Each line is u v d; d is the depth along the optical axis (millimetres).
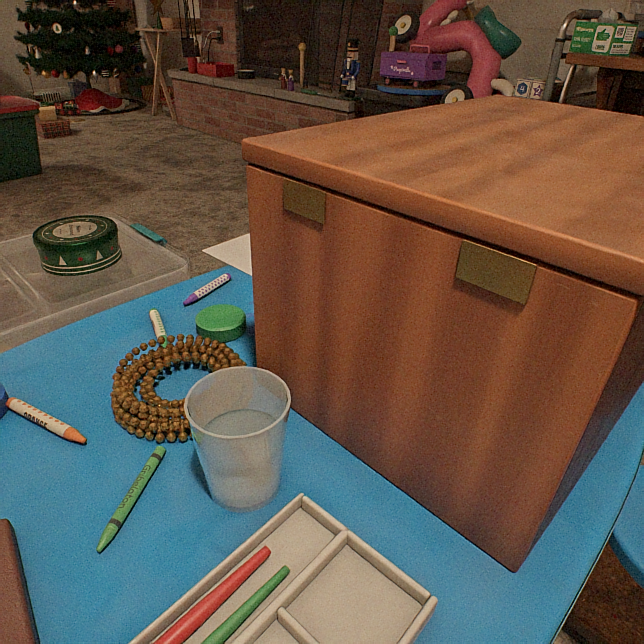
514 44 2146
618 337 214
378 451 374
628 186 281
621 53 1479
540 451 267
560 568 322
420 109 477
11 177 2583
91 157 3003
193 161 2972
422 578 315
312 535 335
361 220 297
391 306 306
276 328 412
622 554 547
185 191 2494
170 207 2293
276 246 369
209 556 324
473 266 252
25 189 2469
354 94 2617
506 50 2164
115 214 2202
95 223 1077
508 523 304
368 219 293
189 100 3629
